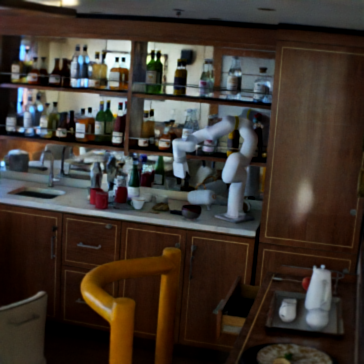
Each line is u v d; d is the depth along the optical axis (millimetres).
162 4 3141
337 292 3264
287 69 3971
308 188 4055
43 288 4583
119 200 4631
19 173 5126
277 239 4149
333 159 3992
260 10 3038
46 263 4545
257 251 4376
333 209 4039
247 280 4235
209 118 4656
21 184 4988
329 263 4096
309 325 2779
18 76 4904
